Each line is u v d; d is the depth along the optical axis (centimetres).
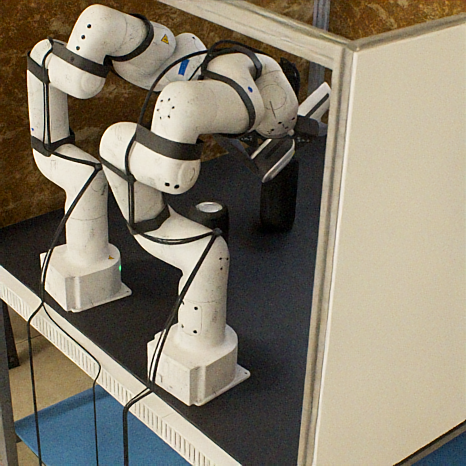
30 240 215.3
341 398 139.2
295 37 118.0
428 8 229.2
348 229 123.8
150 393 170.3
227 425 165.2
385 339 140.2
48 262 182.3
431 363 151.8
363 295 132.0
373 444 150.7
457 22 122.8
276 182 215.1
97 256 192.2
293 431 164.3
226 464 157.5
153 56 181.4
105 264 193.1
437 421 161.3
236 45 160.1
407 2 233.5
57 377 297.9
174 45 183.8
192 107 143.5
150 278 203.6
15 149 213.6
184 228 163.4
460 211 139.0
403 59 116.9
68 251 193.2
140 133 147.8
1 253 210.3
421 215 133.1
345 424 142.9
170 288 200.6
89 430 243.2
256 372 177.8
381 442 152.0
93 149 227.3
